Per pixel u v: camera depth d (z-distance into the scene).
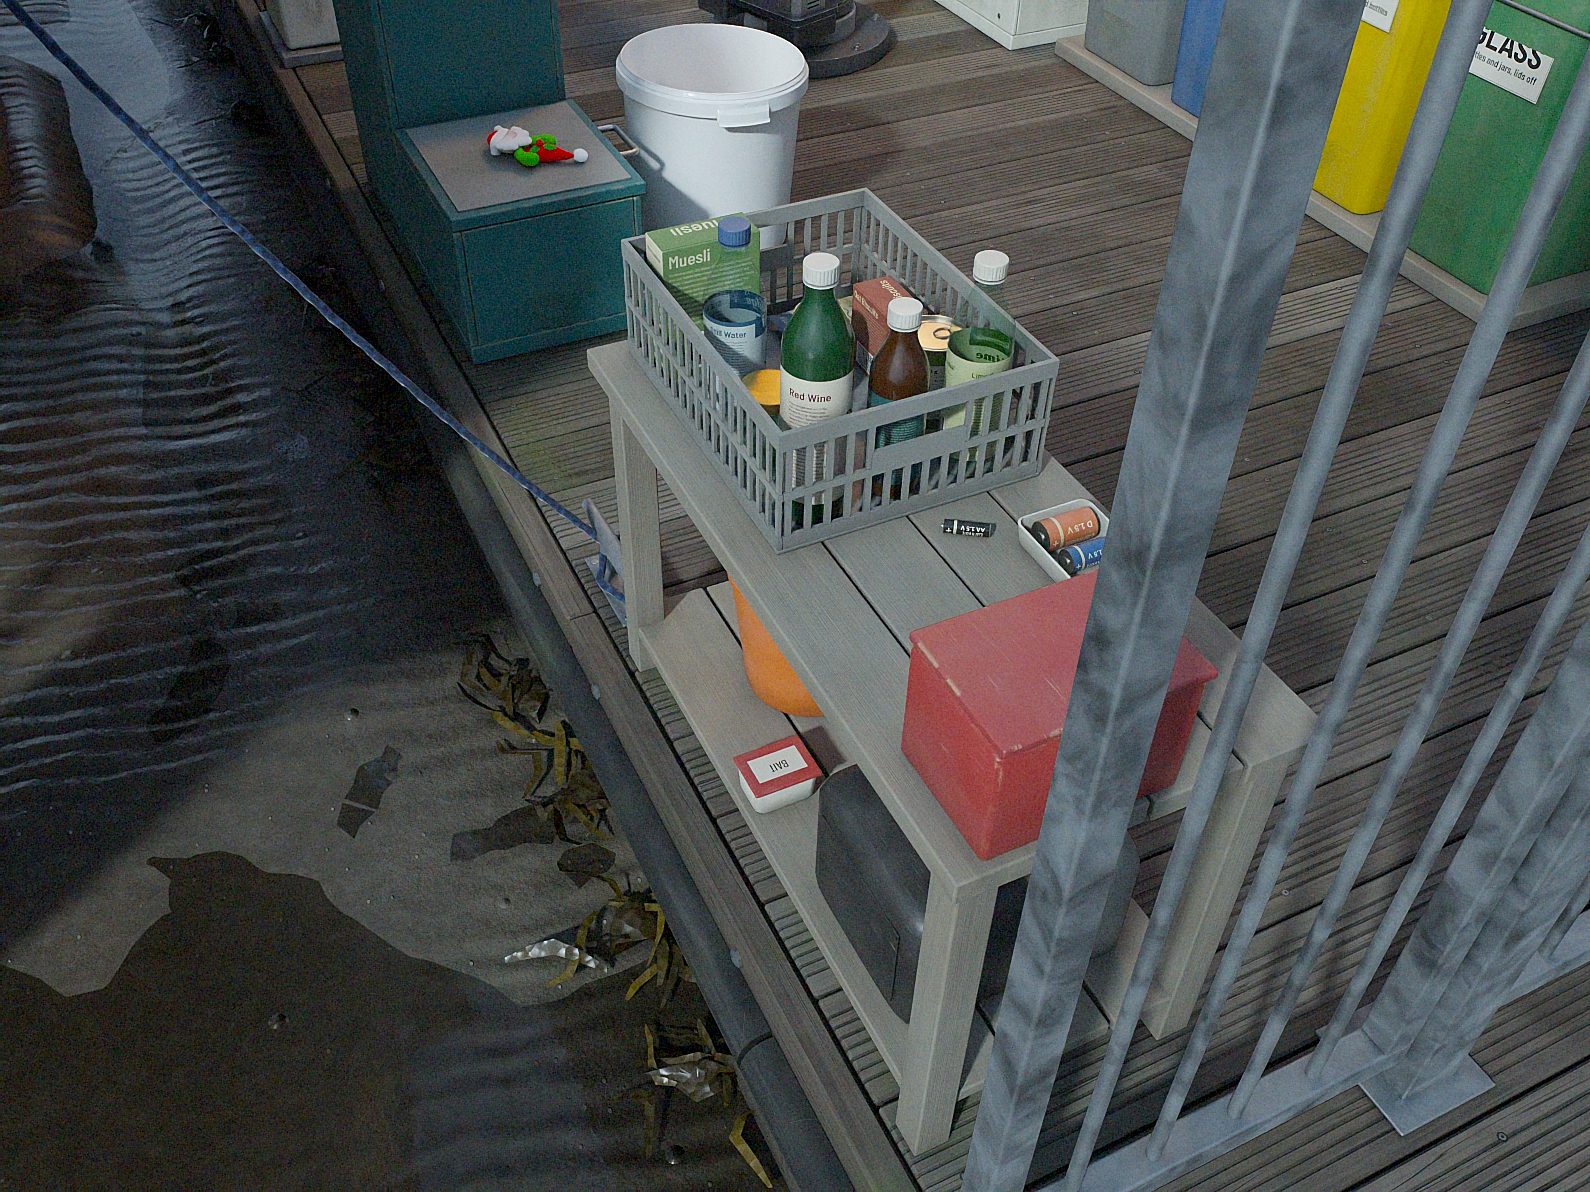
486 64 2.686
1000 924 1.443
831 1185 1.557
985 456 1.511
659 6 3.977
